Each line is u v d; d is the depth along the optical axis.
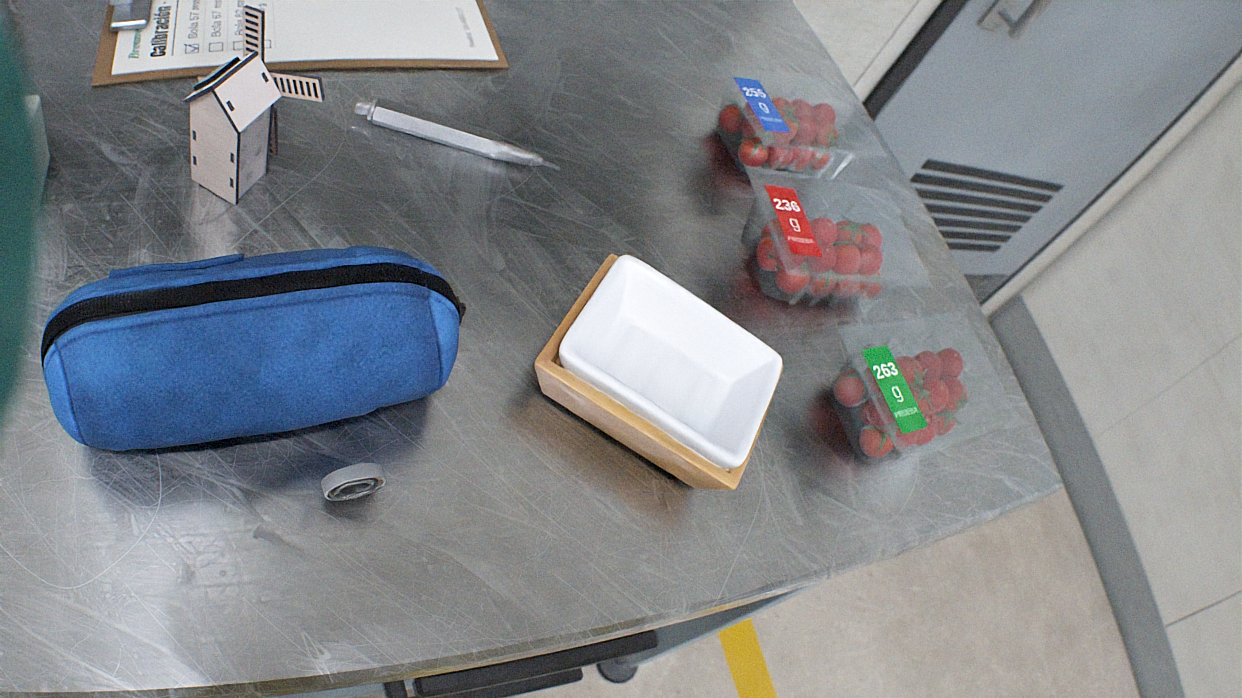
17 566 0.268
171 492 0.324
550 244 0.498
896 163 0.729
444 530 0.373
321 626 0.323
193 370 0.284
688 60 0.680
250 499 0.340
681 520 0.427
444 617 0.349
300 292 0.304
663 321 0.457
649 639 0.478
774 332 0.533
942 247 0.682
